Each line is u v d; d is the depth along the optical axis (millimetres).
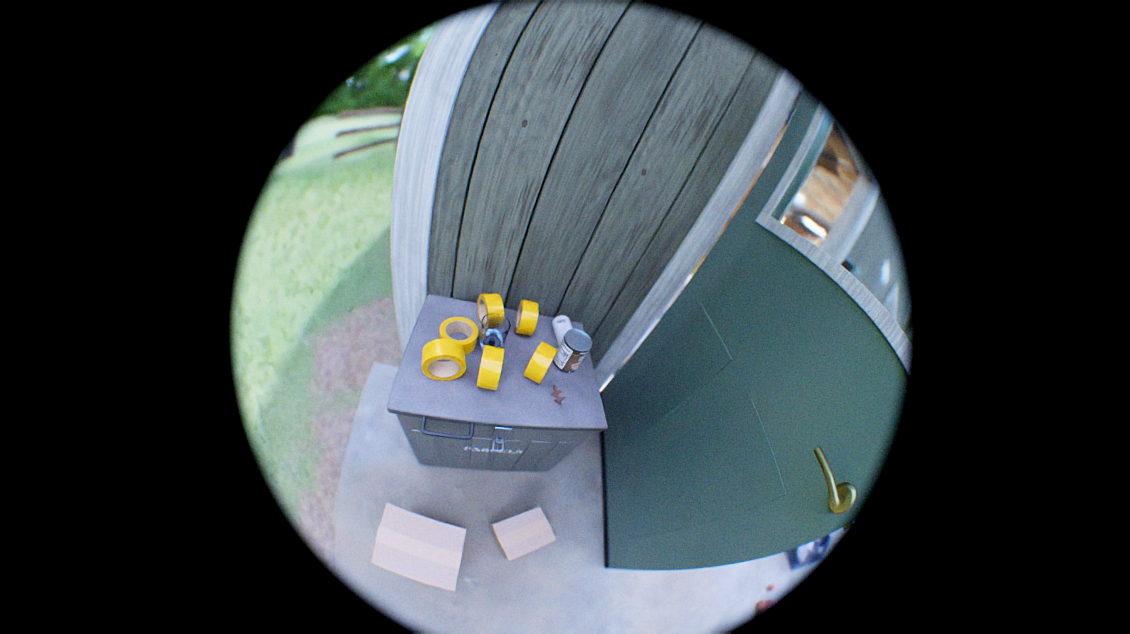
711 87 428
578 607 602
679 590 717
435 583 376
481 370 563
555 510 905
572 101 472
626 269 881
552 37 329
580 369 816
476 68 365
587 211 708
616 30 316
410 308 832
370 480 680
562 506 927
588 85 442
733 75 382
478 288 849
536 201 682
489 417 581
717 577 781
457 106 431
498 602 542
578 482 1034
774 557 885
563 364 753
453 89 383
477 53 332
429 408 531
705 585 742
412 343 632
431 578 382
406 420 548
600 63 395
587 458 1141
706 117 503
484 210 658
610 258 840
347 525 505
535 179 618
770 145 536
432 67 320
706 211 718
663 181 656
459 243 718
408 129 426
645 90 454
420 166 508
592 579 713
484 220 680
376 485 680
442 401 558
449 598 488
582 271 864
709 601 663
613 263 856
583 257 826
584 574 723
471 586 559
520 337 816
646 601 661
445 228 672
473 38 286
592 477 1075
